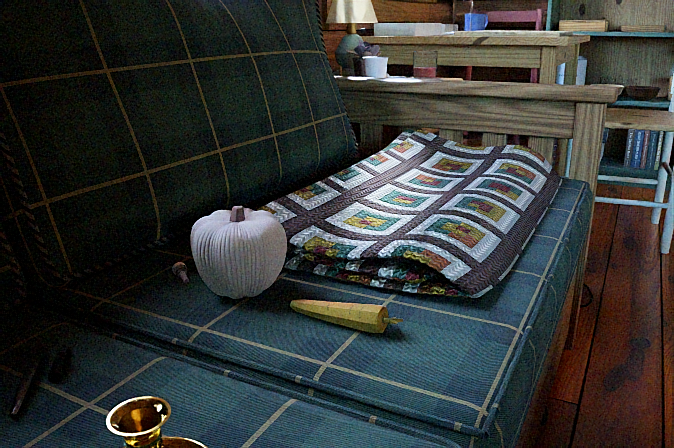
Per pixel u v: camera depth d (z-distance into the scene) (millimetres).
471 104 1356
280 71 1146
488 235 827
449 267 702
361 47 1705
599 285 1758
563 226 968
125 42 852
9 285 676
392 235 797
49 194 734
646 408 1183
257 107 1067
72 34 789
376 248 745
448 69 3264
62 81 764
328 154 1301
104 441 470
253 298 723
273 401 522
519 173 1127
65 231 745
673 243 2083
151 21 893
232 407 514
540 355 690
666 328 1497
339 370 568
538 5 3055
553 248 873
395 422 495
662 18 2775
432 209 908
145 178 839
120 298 726
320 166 1284
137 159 832
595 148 1244
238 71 1033
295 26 1276
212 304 708
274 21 1199
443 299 712
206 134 950
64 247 743
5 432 479
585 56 2993
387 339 623
